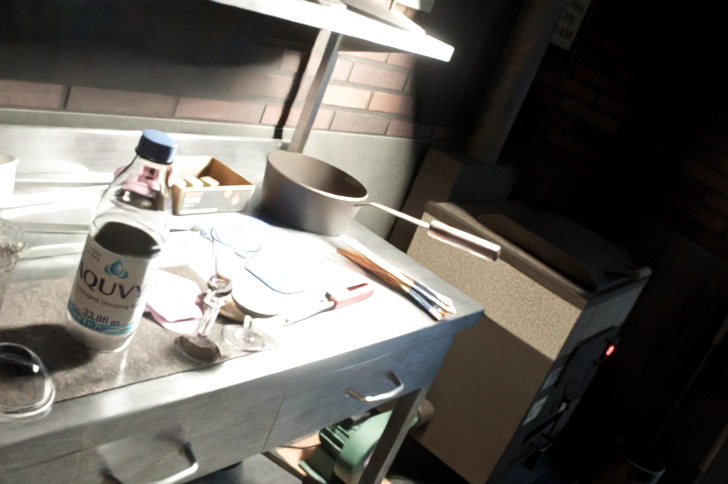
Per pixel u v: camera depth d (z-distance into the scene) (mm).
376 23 1334
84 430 772
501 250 2006
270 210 1522
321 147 1895
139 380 868
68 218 1166
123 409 815
